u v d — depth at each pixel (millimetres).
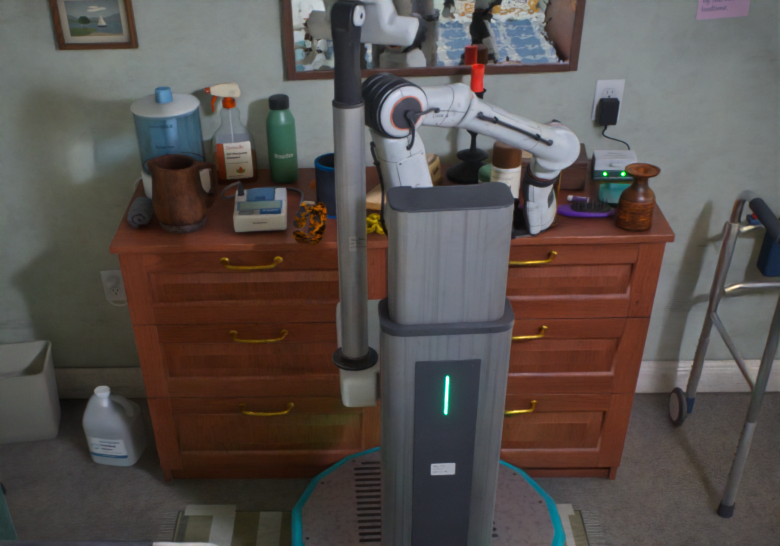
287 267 2345
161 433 2710
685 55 2432
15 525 2735
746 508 2648
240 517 2709
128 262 2357
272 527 2670
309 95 2543
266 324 2456
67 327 3062
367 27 1539
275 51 2473
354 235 1721
